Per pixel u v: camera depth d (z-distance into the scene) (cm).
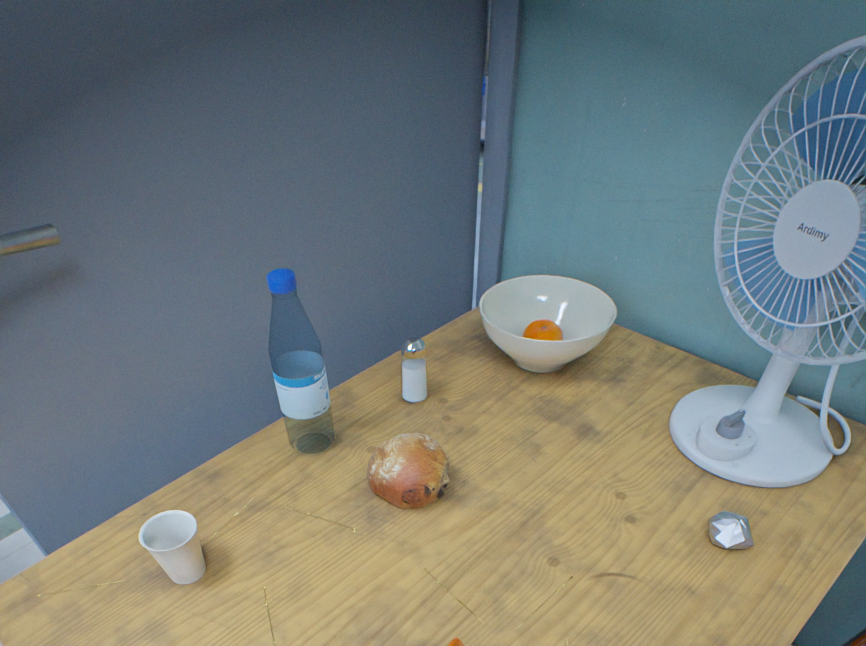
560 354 81.7
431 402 85.3
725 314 87.0
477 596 64.7
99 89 56.4
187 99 62.4
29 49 51.2
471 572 66.7
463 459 77.9
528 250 102.7
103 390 72.5
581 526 70.4
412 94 82.1
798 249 56.7
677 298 90.3
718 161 76.3
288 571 67.3
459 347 93.7
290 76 68.8
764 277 60.8
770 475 72.7
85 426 73.2
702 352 92.7
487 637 61.6
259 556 68.8
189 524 64.8
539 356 82.3
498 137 92.8
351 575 66.8
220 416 87.6
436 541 69.5
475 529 70.5
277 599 65.0
